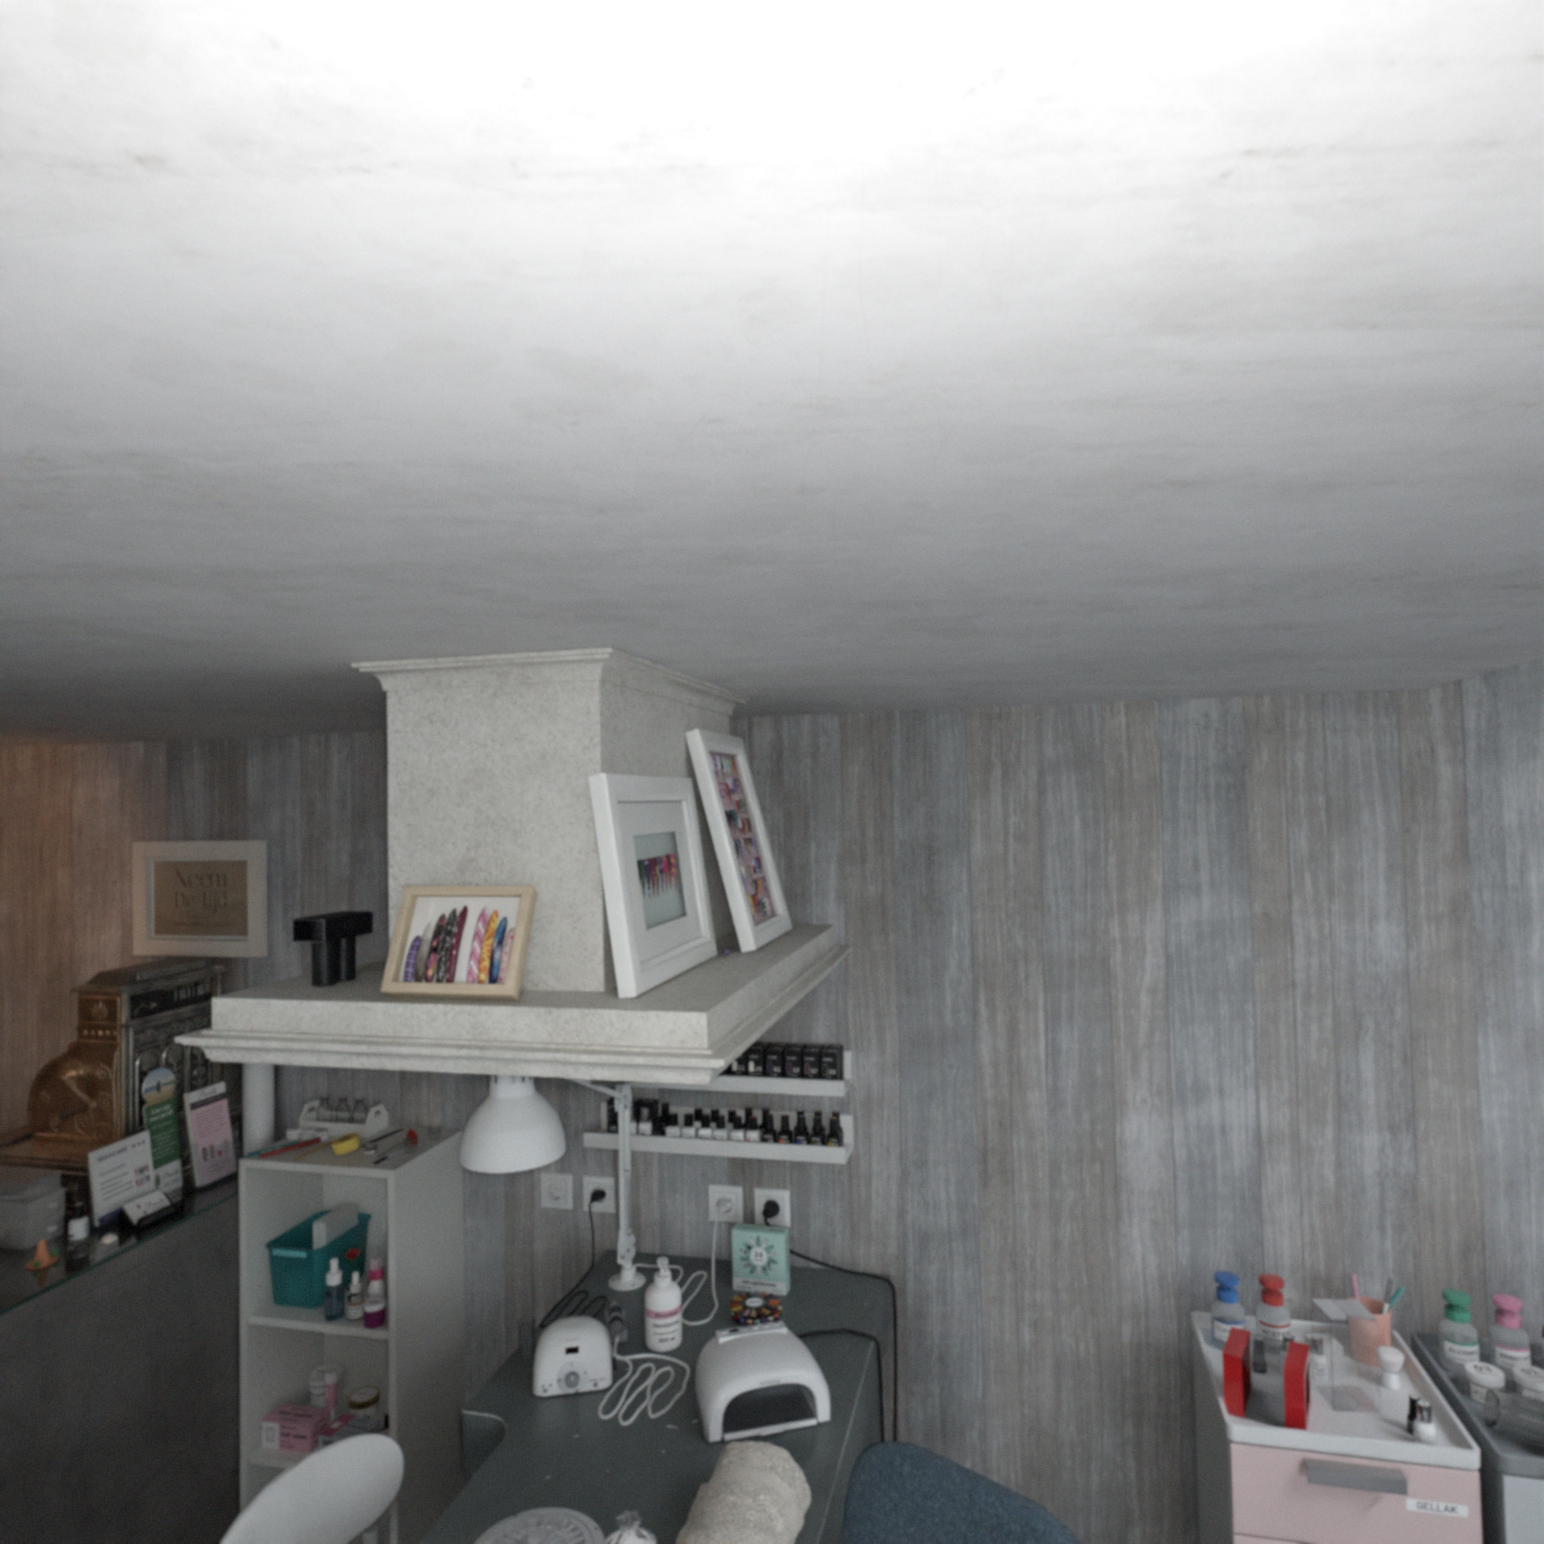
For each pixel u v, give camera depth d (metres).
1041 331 0.431
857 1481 1.501
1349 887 2.036
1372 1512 1.596
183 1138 2.379
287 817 2.620
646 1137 2.254
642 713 1.447
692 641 1.237
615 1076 1.166
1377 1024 2.017
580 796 1.303
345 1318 2.267
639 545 0.774
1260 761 2.080
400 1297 2.216
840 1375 1.838
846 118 0.294
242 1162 2.298
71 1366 1.896
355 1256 2.381
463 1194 2.475
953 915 2.217
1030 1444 2.151
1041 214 0.344
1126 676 1.694
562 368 0.458
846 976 2.269
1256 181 0.328
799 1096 2.287
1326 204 0.342
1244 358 0.462
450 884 1.343
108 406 0.490
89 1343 1.933
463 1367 2.452
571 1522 1.466
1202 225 0.353
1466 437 0.572
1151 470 0.619
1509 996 1.965
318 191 0.324
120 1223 2.106
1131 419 0.534
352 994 1.304
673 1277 2.232
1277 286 0.397
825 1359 1.892
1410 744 2.017
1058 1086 2.156
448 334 0.423
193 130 0.293
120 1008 2.260
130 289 0.382
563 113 0.289
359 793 2.572
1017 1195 2.170
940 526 0.737
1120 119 0.297
